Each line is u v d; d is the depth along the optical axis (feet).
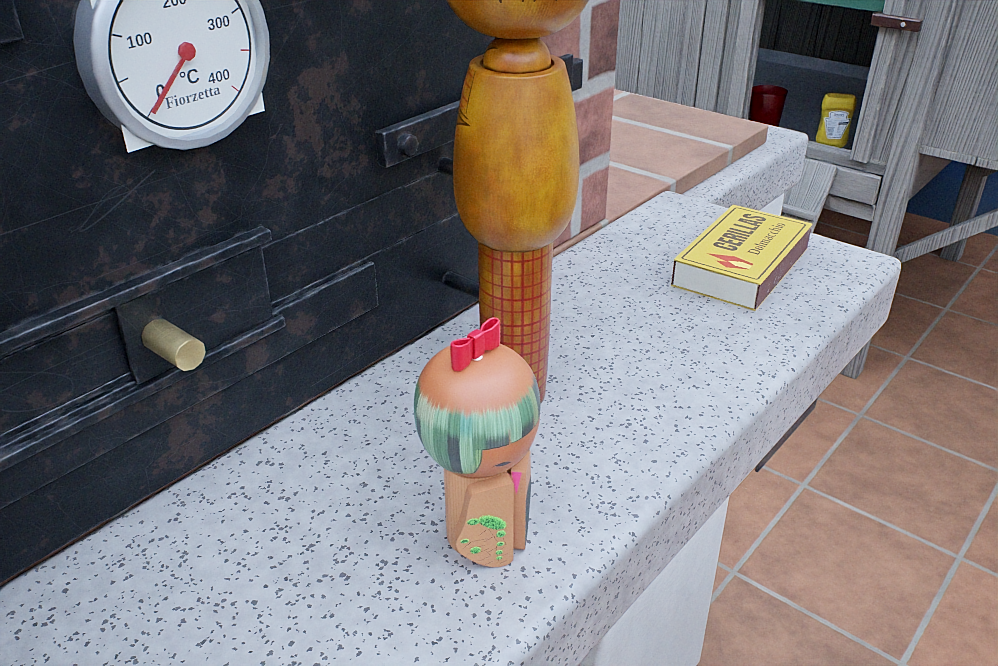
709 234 2.191
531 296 1.567
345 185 1.599
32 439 1.280
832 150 6.324
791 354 1.873
